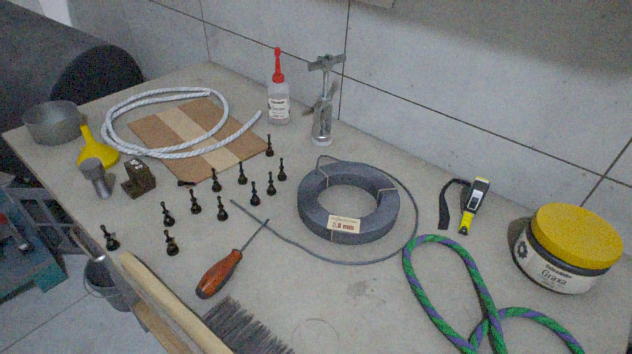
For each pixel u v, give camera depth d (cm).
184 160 64.0
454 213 56.6
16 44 95.1
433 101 60.1
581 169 50.2
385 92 65.5
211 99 81.5
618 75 42.5
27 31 98.5
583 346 41.2
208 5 87.0
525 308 43.3
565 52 44.8
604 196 50.0
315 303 44.3
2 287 118.1
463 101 56.6
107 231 51.8
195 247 50.2
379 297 45.2
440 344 40.9
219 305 41.4
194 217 54.4
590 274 42.5
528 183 56.2
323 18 66.5
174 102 80.0
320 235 52.0
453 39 53.0
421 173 63.8
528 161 54.6
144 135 69.5
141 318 106.3
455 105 57.9
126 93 82.4
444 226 54.1
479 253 50.8
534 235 45.7
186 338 40.6
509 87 51.2
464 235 53.1
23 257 125.8
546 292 46.4
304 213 52.5
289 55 77.1
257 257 49.2
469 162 61.3
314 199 54.1
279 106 71.1
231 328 40.3
